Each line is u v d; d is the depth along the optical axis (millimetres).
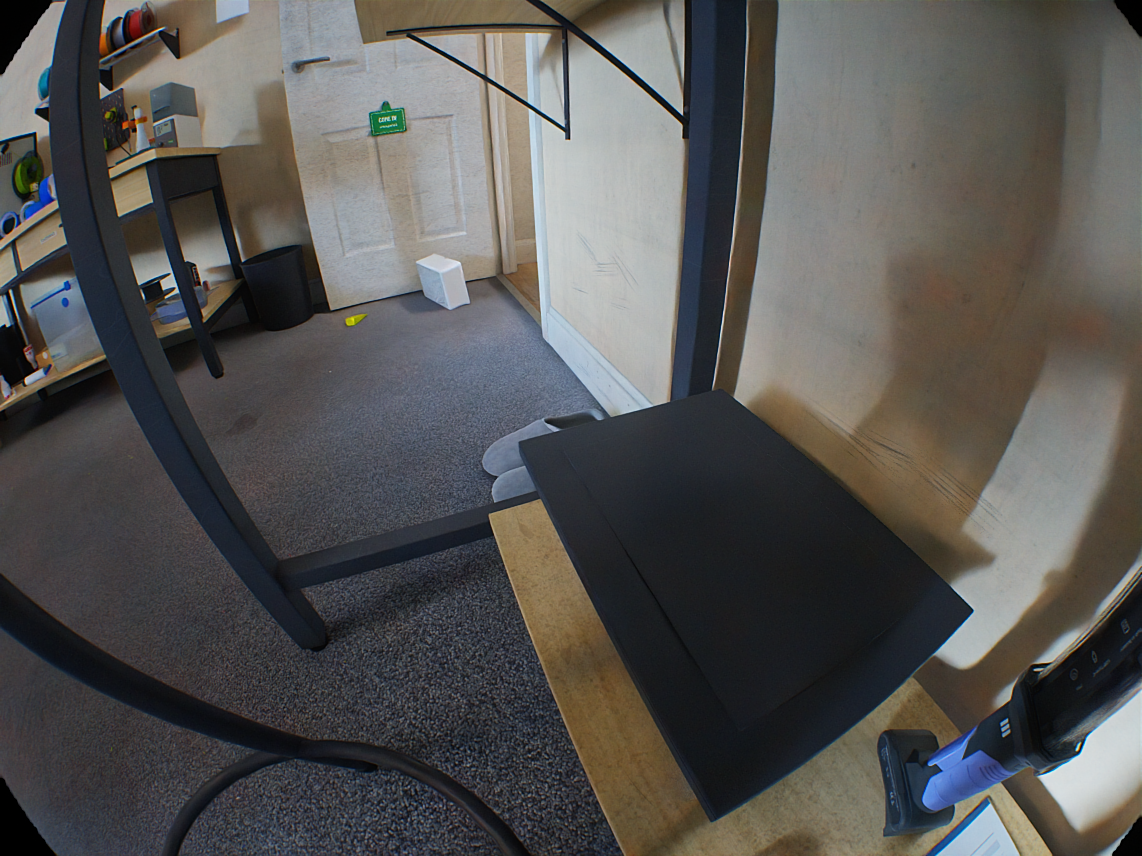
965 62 191
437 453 916
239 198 1450
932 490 336
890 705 301
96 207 196
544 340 1365
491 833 243
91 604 521
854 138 315
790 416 501
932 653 208
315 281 1785
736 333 559
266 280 1444
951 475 315
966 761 171
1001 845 160
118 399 1202
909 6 204
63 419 1107
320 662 526
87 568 586
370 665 531
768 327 500
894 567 264
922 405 332
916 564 263
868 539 287
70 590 531
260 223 1548
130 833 233
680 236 614
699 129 384
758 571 272
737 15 308
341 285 1672
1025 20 125
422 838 355
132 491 794
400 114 1412
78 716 338
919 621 227
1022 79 157
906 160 277
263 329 1622
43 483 789
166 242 973
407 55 1298
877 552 276
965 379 287
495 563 684
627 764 291
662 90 539
